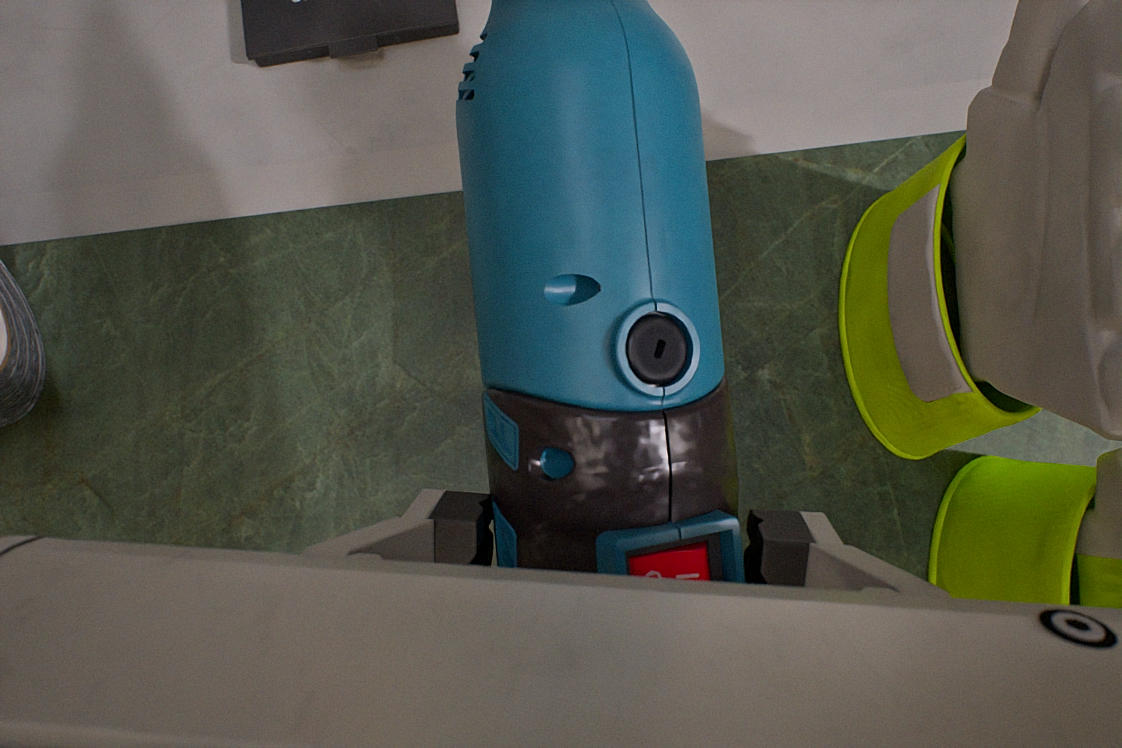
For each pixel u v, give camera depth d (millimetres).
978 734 72
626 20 129
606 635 85
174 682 75
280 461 331
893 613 92
